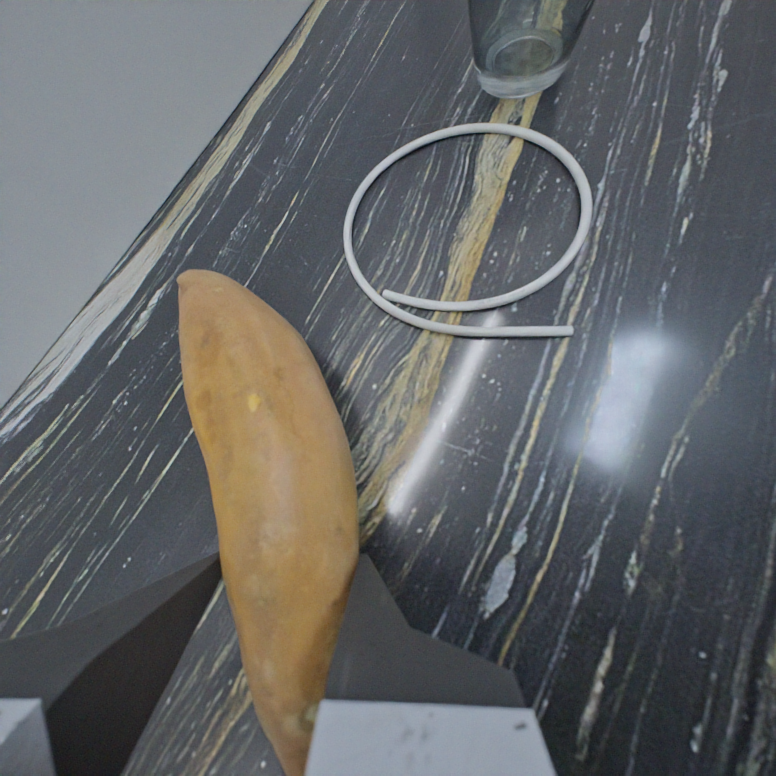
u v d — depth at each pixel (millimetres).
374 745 54
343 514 115
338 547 109
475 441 152
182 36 221
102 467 187
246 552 102
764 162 166
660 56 198
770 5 194
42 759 62
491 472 146
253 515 105
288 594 99
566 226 176
